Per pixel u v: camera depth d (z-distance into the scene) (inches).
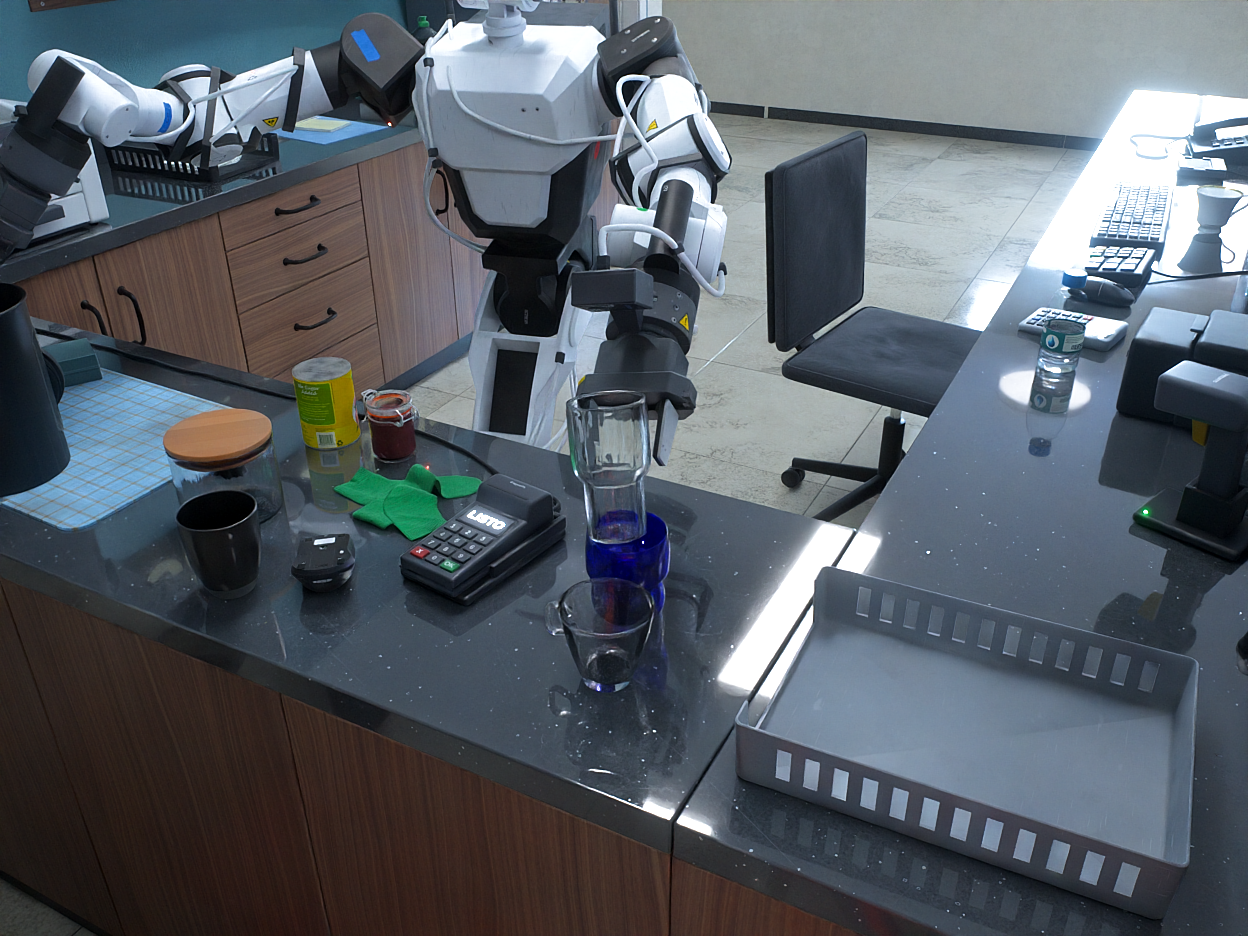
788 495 113.62
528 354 71.39
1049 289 76.97
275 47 127.40
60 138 53.24
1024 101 240.36
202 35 118.08
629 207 45.25
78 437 58.56
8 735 57.94
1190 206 94.02
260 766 46.52
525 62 60.64
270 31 126.21
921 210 200.89
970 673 41.32
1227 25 216.77
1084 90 233.83
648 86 58.36
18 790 60.69
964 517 51.14
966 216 197.43
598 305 40.20
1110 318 72.21
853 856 34.11
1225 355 55.70
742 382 137.52
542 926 41.62
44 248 86.87
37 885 65.97
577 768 37.46
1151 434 58.10
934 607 45.15
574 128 61.77
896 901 32.65
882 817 34.78
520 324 72.05
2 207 53.35
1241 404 45.47
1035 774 36.82
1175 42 222.17
